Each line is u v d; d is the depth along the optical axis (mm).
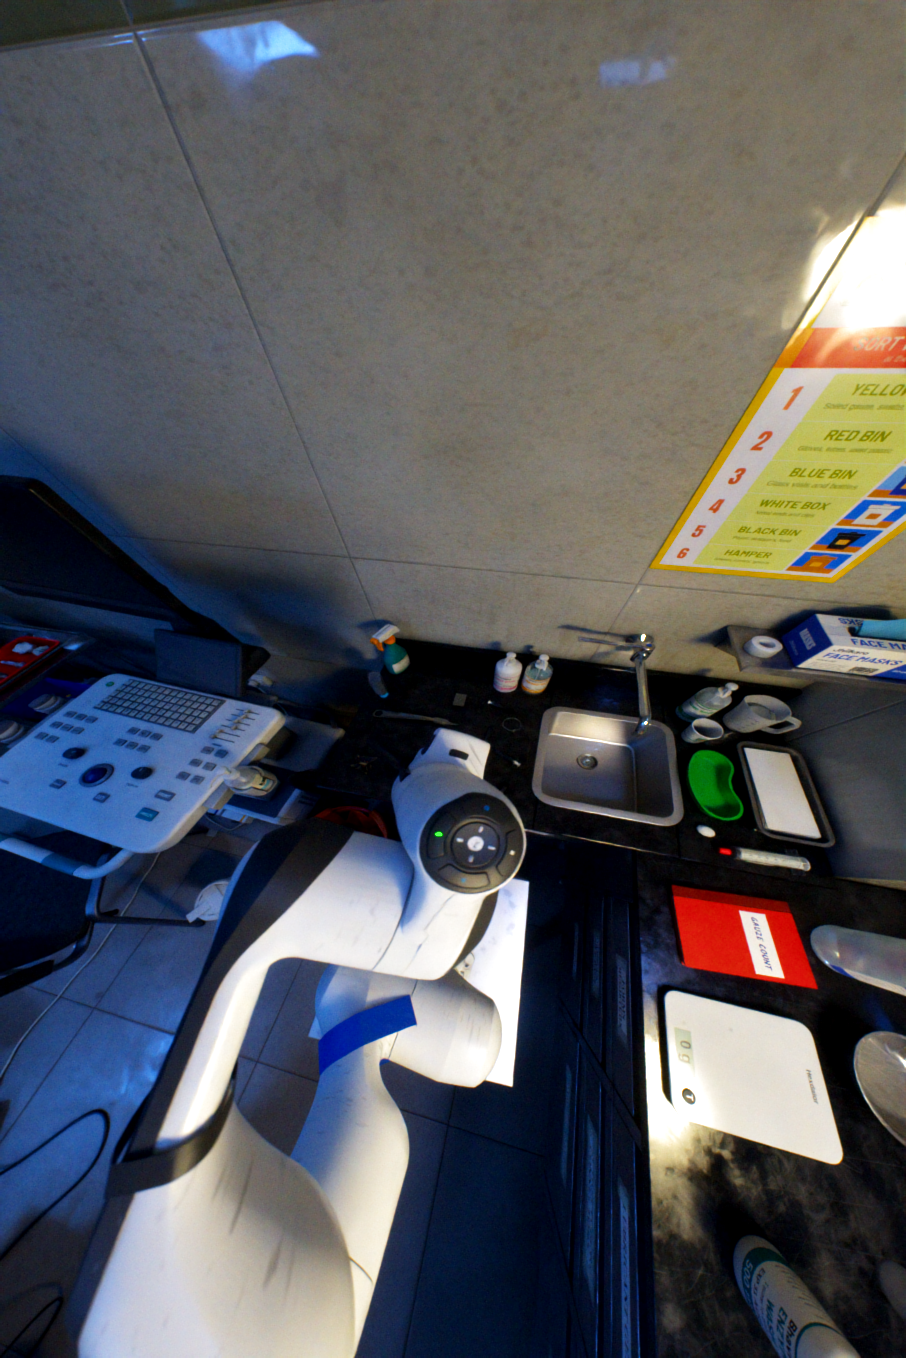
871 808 664
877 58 237
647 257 330
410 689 1037
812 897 691
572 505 566
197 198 350
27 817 1591
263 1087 1045
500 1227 883
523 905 807
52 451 669
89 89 306
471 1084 414
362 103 287
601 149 285
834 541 536
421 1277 841
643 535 590
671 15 237
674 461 480
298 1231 178
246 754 828
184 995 1183
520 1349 783
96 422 595
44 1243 882
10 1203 922
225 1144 188
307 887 219
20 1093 1047
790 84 249
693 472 488
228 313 428
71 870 677
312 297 400
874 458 433
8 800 759
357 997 448
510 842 223
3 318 480
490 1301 820
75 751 817
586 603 763
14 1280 850
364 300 394
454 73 269
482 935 251
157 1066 1077
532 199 313
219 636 970
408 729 946
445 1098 1023
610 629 827
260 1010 1155
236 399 517
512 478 545
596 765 1027
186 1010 197
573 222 320
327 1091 372
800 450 440
